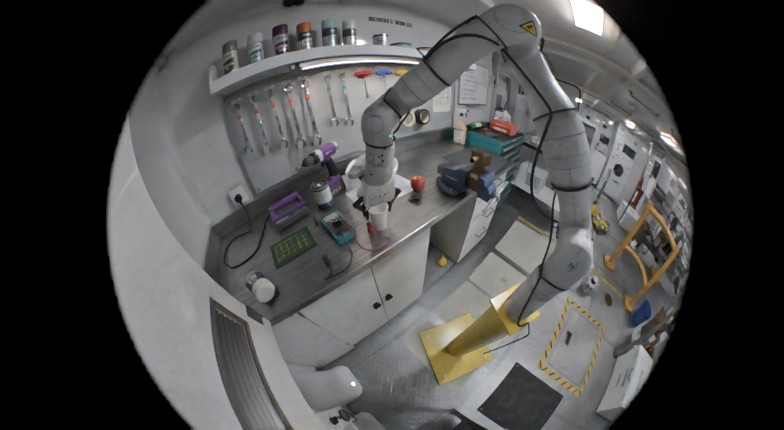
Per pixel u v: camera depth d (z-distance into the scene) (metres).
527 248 1.600
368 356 1.000
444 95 1.111
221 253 0.558
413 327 1.158
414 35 0.699
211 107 0.337
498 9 0.096
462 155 1.132
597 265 1.248
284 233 0.647
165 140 0.198
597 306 0.911
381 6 0.470
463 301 1.279
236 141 0.509
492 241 1.714
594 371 0.455
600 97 0.918
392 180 0.489
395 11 0.527
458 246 1.353
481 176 0.648
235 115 0.437
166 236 0.093
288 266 0.528
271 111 0.545
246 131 0.512
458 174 0.737
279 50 0.341
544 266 0.283
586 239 0.204
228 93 0.348
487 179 0.648
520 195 2.318
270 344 0.256
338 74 0.635
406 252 0.765
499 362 0.873
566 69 0.836
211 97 0.310
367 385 0.839
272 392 0.144
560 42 0.379
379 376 0.892
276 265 0.526
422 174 0.937
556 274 0.255
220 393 0.054
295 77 0.522
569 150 0.168
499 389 0.716
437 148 1.239
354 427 0.360
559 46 0.434
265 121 0.552
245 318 0.230
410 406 0.722
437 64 0.205
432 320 1.189
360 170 0.446
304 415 0.153
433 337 1.079
